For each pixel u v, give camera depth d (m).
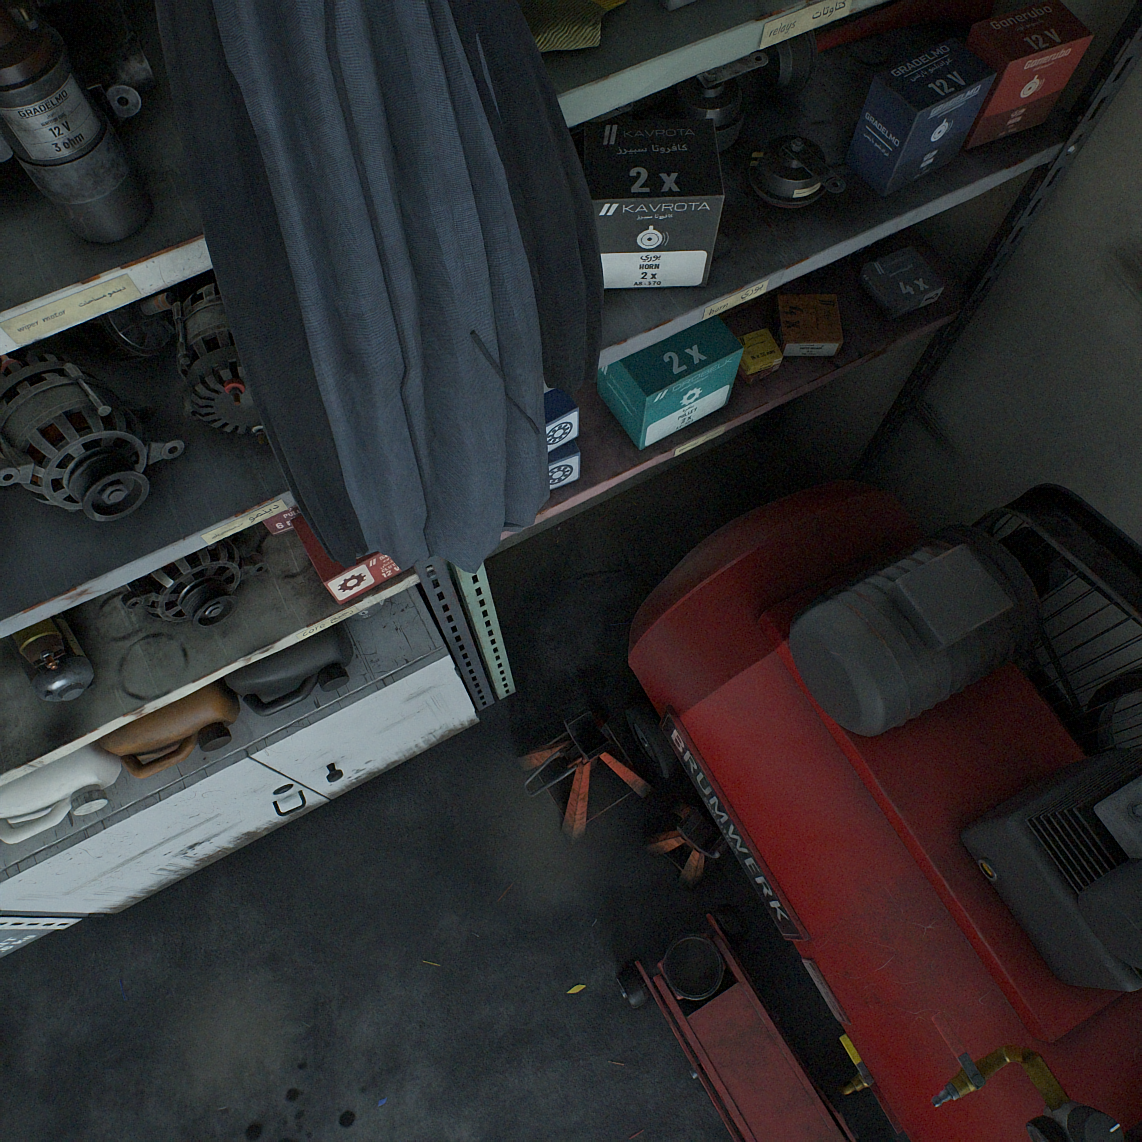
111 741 1.234
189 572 1.032
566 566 2.011
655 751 1.688
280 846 1.766
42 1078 1.605
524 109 0.507
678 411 1.186
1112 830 0.796
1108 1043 0.997
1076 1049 1.004
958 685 1.025
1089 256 1.156
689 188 0.842
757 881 1.324
